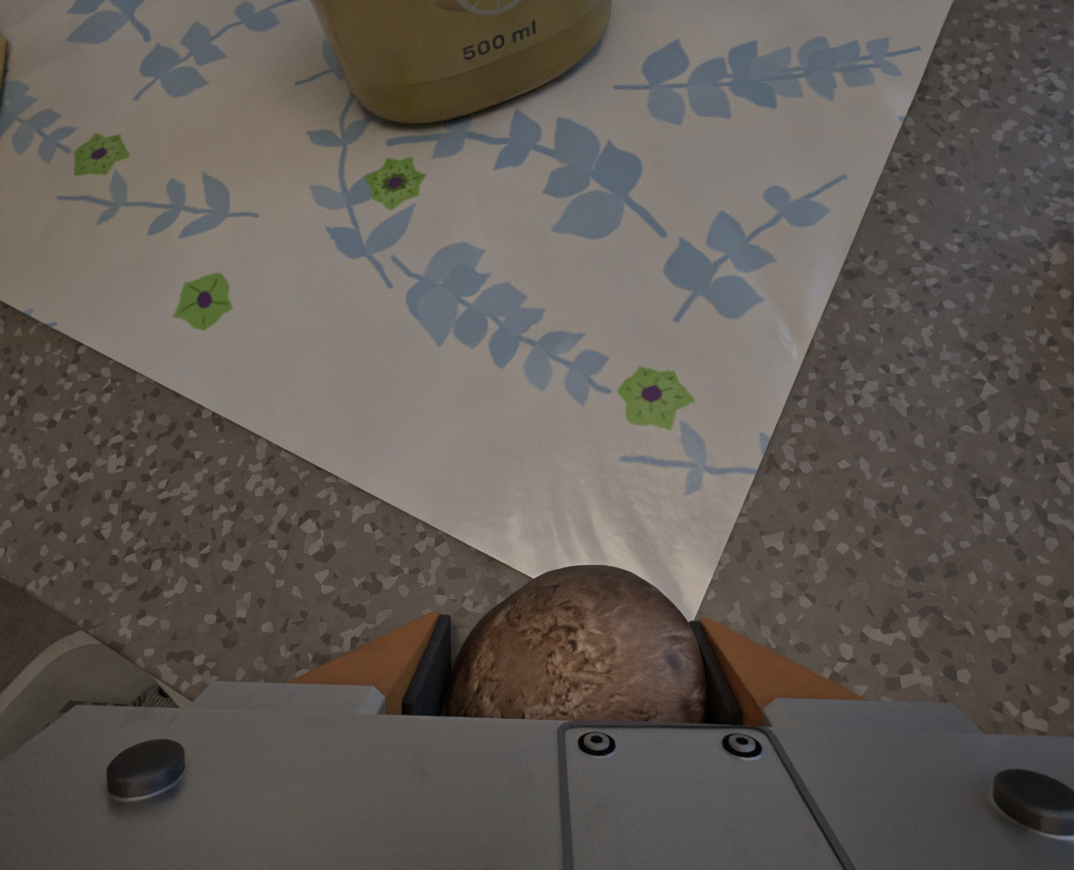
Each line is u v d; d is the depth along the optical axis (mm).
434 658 115
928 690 131
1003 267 160
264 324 171
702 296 163
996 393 150
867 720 79
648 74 188
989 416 149
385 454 156
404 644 113
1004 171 169
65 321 176
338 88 195
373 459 156
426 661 112
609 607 111
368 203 181
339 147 188
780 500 146
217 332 171
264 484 157
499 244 173
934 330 156
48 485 161
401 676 100
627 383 157
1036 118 174
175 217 184
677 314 162
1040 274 159
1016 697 130
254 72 200
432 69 166
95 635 148
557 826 53
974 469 145
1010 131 173
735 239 168
